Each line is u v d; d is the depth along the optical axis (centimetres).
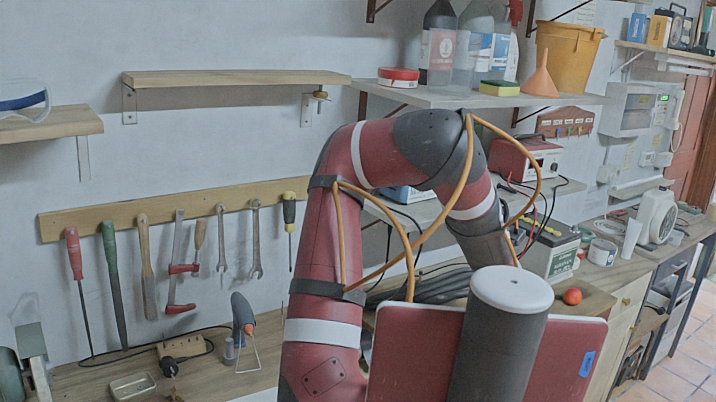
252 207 122.5
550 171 160.7
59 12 87.9
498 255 89.9
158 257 117.5
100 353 114.2
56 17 88.0
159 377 109.9
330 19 121.6
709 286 362.4
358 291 71.2
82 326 111.8
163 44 101.6
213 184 119.4
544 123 183.4
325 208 73.8
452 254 180.7
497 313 46.9
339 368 66.6
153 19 98.6
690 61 202.9
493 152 162.4
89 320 112.4
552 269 161.1
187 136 111.7
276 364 118.4
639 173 251.8
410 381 56.4
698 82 303.2
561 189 154.9
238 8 107.9
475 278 50.1
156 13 98.5
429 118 70.5
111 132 101.7
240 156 121.0
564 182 162.4
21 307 102.1
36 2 85.0
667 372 261.6
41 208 98.3
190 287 125.2
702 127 330.8
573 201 218.9
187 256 121.9
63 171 98.6
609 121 205.6
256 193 124.8
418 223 120.9
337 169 75.4
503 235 85.1
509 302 46.3
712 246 248.1
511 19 144.4
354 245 74.0
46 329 106.9
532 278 50.3
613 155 227.6
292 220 128.8
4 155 90.8
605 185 232.5
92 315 112.5
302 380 65.5
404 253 61.6
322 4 119.0
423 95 112.8
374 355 55.9
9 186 93.2
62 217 99.7
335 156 75.8
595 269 184.2
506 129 174.4
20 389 82.5
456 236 85.9
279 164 127.9
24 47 86.5
